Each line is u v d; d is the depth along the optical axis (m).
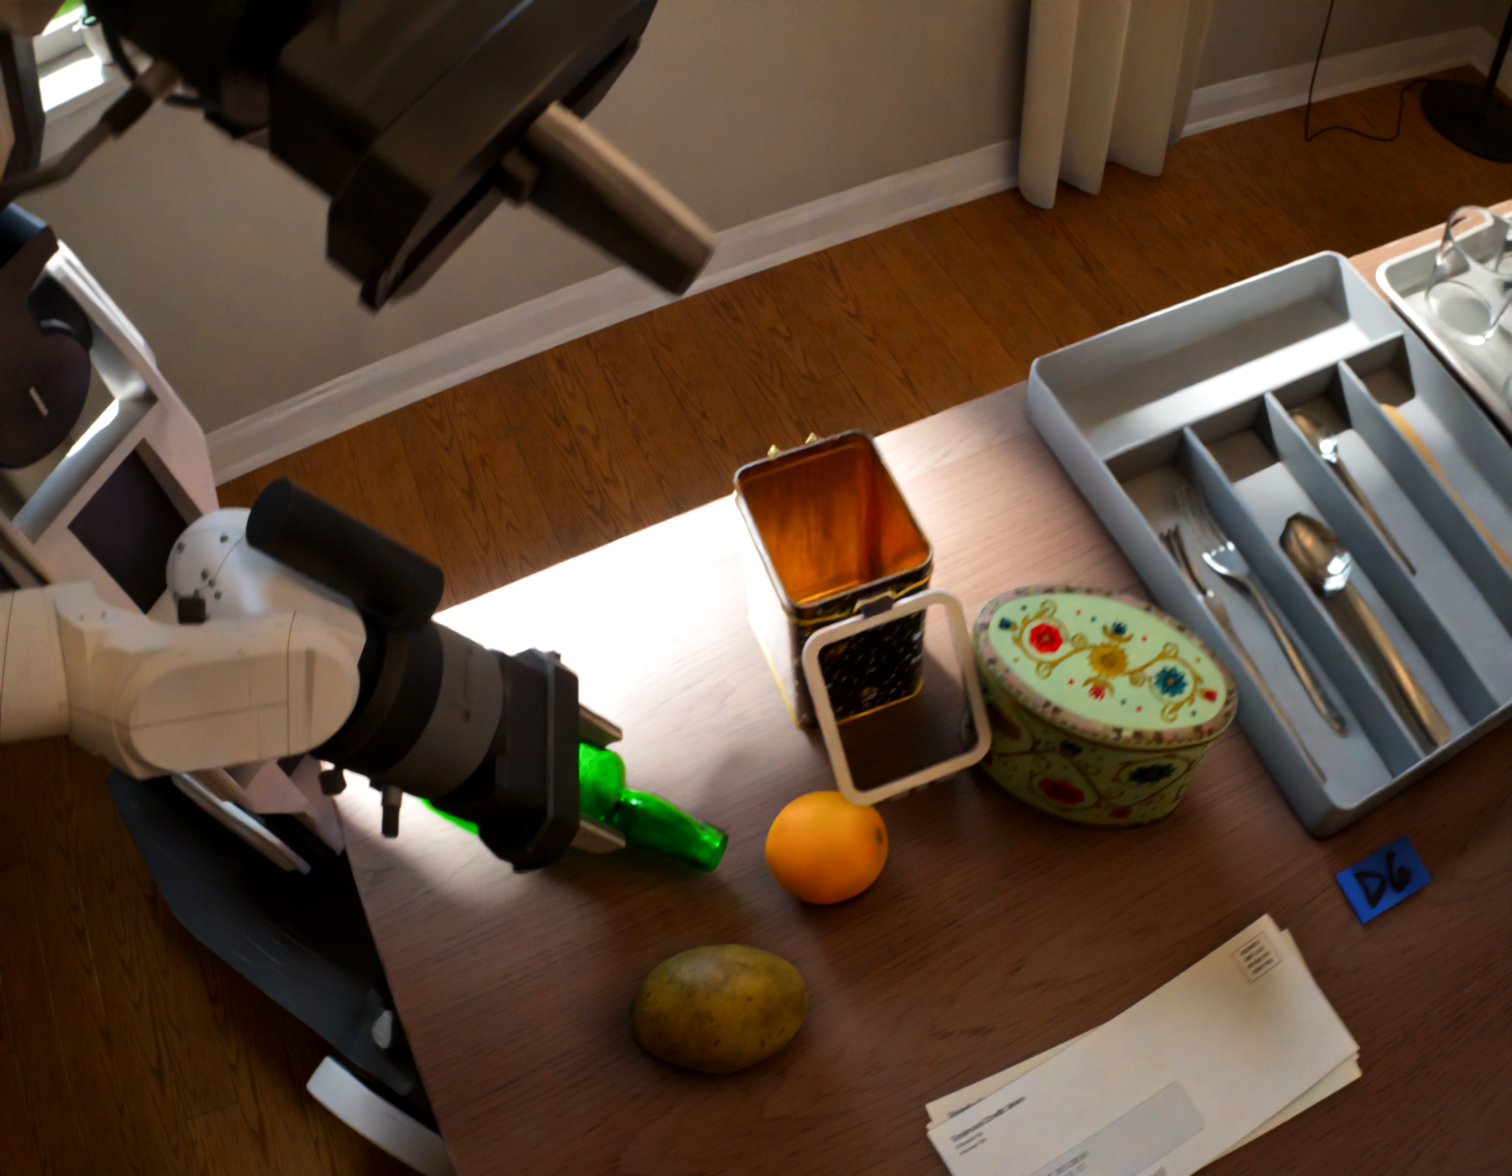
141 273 1.566
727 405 1.910
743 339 1.981
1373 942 0.681
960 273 2.030
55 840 1.589
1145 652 0.658
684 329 2.002
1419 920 0.684
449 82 0.303
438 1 0.311
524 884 0.748
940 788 0.763
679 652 0.827
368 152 0.292
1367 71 2.261
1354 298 0.922
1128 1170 0.623
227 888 1.364
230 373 1.778
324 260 1.700
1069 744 0.660
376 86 0.299
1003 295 1.998
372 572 0.550
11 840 1.591
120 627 0.471
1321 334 0.933
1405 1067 0.636
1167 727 0.634
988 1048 0.674
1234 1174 0.617
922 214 2.108
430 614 0.579
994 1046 0.674
